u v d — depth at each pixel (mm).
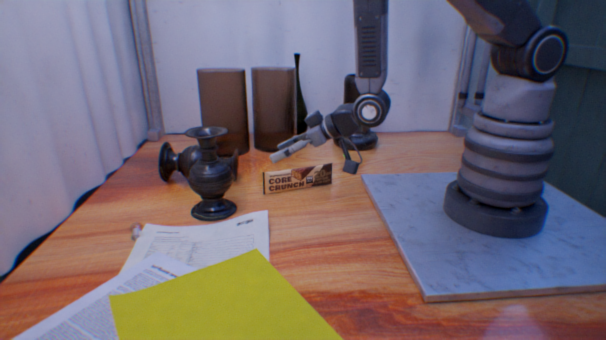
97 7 976
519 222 705
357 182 1003
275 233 759
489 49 891
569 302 582
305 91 1375
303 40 1309
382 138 1381
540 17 1724
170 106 1360
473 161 735
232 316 542
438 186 945
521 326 535
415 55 1360
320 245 721
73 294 582
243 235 730
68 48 829
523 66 641
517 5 595
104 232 751
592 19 1509
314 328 526
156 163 1111
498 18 596
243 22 1275
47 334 506
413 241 707
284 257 683
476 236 727
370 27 559
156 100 1290
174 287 599
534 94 653
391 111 1435
